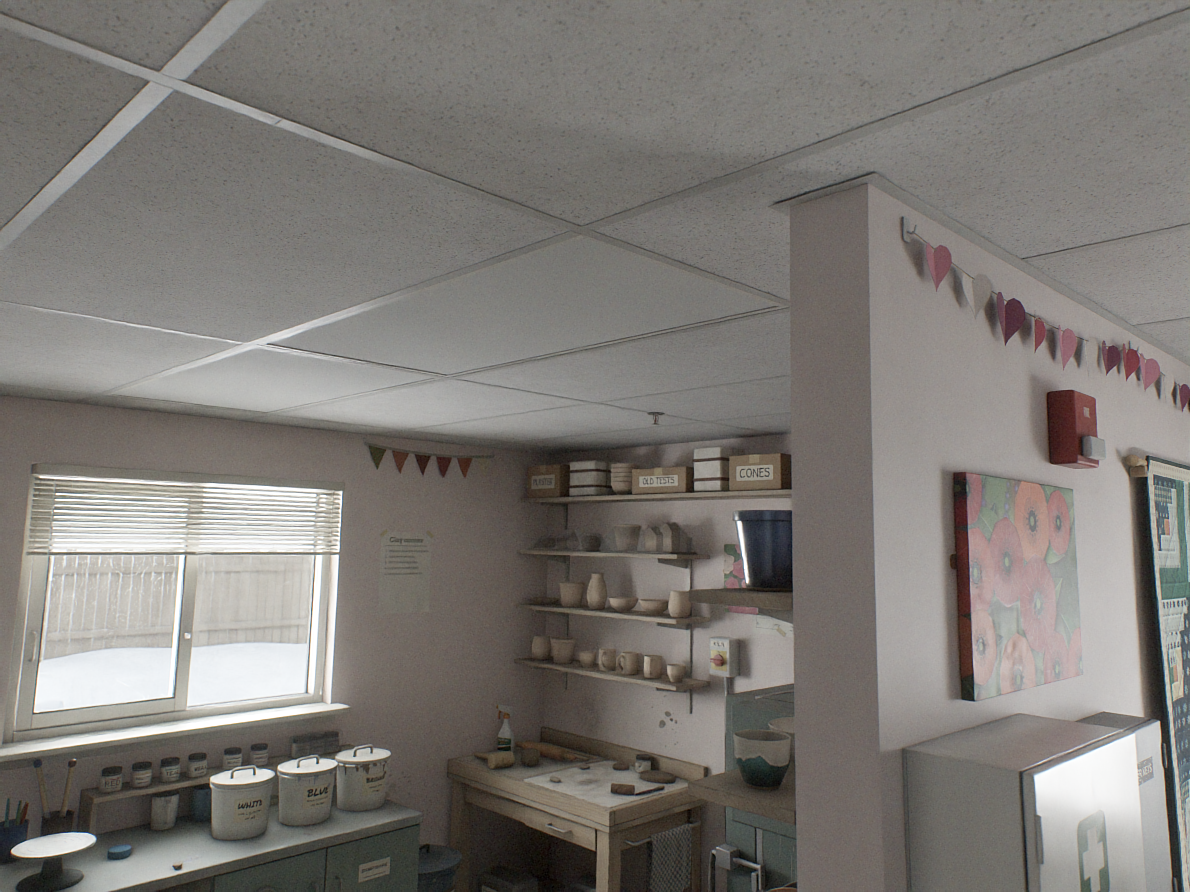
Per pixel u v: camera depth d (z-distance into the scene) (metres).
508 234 1.401
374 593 4.096
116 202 1.307
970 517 1.275
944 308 1.312
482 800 4.129
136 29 0.862
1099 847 1.138
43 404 3.230
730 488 3.721
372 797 3.541
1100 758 1.169
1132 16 0.815
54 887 2.735
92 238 1.467
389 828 3.395
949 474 1.283
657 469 4.032
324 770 3.381
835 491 1.163
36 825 3.131
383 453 4.171
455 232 1.397
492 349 2.264
